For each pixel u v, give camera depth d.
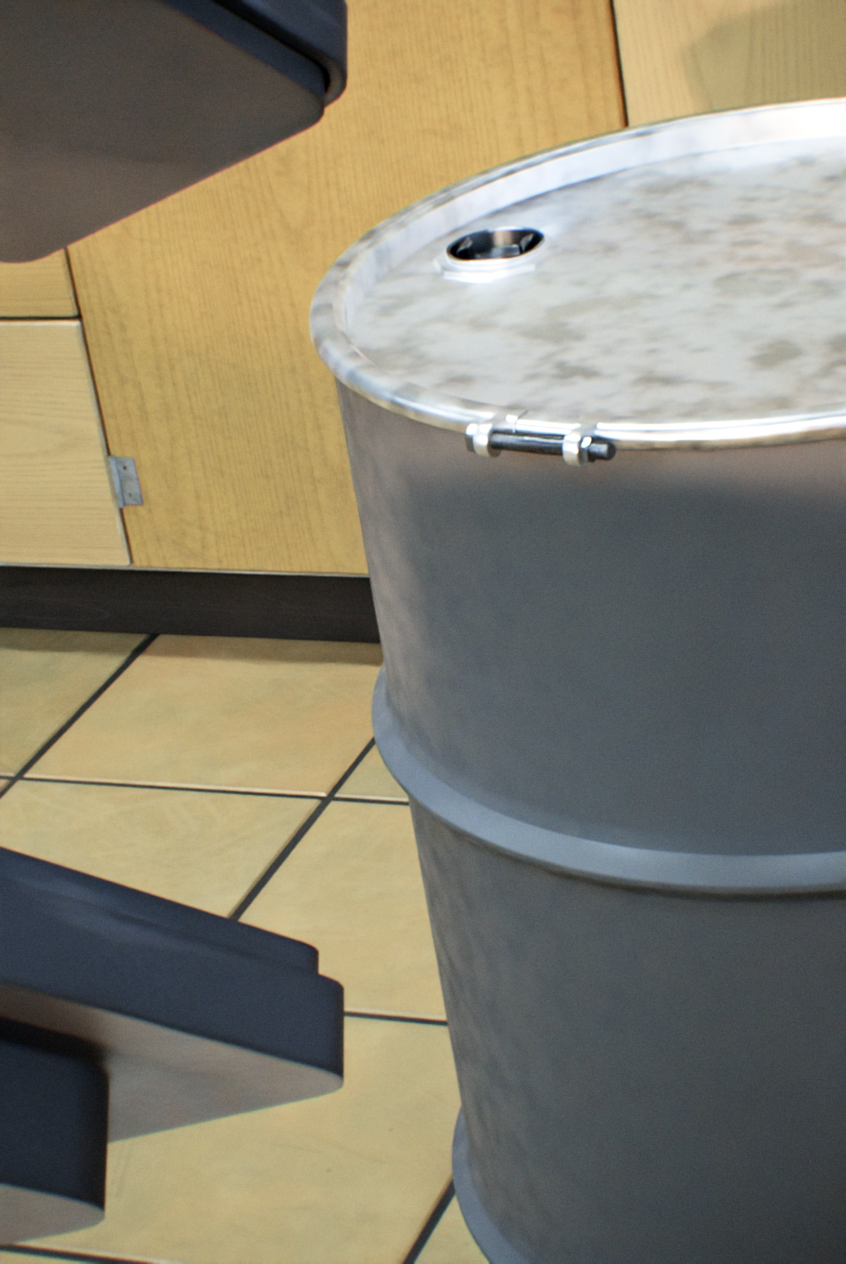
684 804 1.402
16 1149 0.149
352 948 2.380
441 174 2.525
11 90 0.179
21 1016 0.146
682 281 1.528
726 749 1.381
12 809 2.678
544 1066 1.538
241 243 2.628
